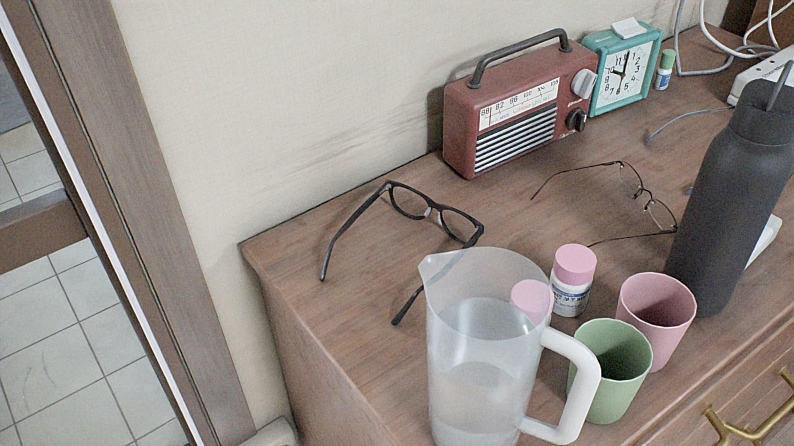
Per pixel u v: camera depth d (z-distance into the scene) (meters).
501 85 0.809
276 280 0.752
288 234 0.806
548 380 0.648
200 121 0.688
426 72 0.845
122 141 0.640
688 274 0.657
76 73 0.579
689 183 0.853
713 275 0.642
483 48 0.884
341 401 0.765
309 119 0.773
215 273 0.820
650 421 0.613
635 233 0.790
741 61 1.065
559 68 0.835
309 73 0.737
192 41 0.634
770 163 0.553
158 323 0.793
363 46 0.761
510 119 0.830
